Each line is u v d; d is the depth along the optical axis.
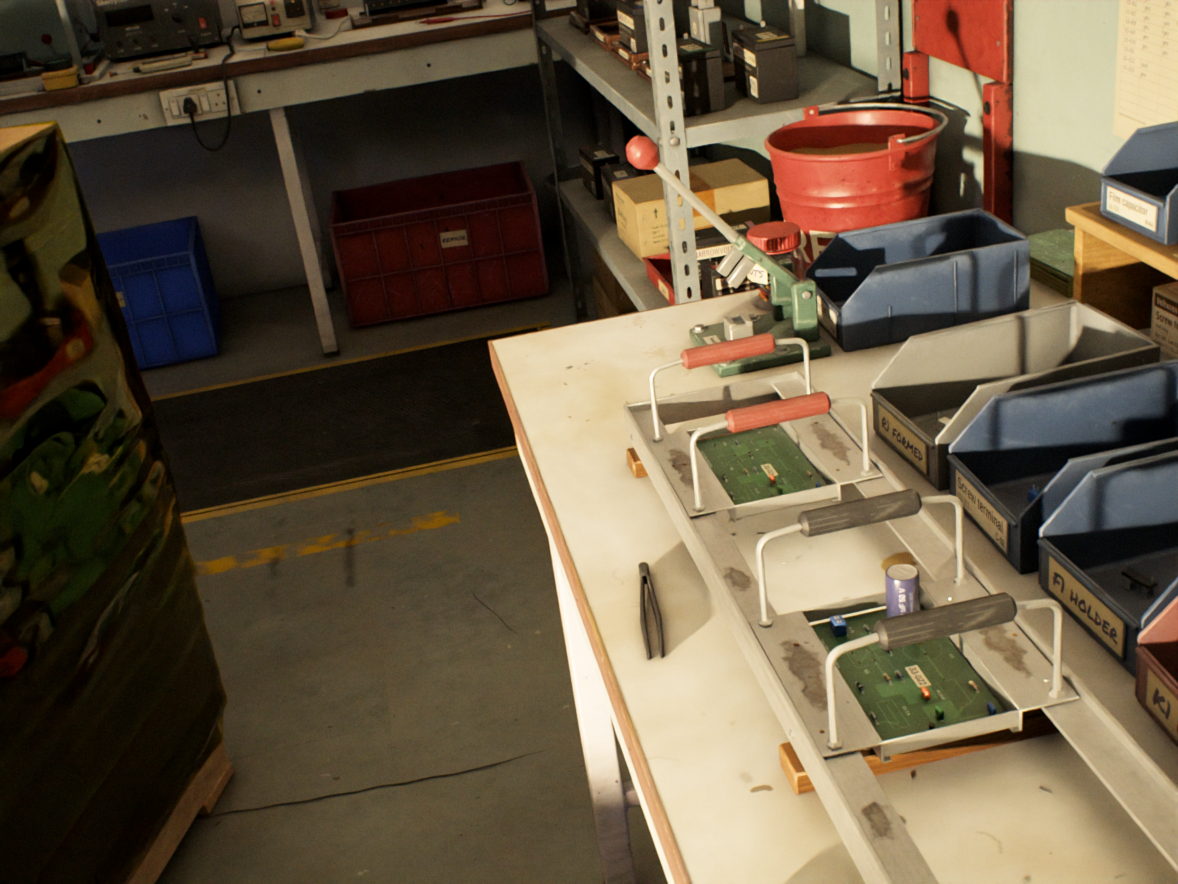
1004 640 0.851
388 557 2.791
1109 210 1.250
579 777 2.099
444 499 2.989
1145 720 0.839
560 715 2.245
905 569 0.884
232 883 1.987
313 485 3.128
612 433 1.302
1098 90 1.592
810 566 1.046
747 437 1.175
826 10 2.426
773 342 1.145
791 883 0.756
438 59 3.579
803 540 1.081
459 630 2.512
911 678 0.847
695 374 1.402
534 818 2.029
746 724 0.885
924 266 1.376
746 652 0.904
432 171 4.434
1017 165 1.827
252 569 2.819
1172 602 0.828
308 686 2.413
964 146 1.977
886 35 2.180
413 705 2.322
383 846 2.017
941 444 1.103
